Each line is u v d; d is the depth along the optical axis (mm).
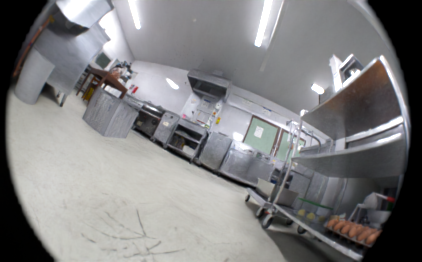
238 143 2655
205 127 2817
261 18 1718
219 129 3493
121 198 353
